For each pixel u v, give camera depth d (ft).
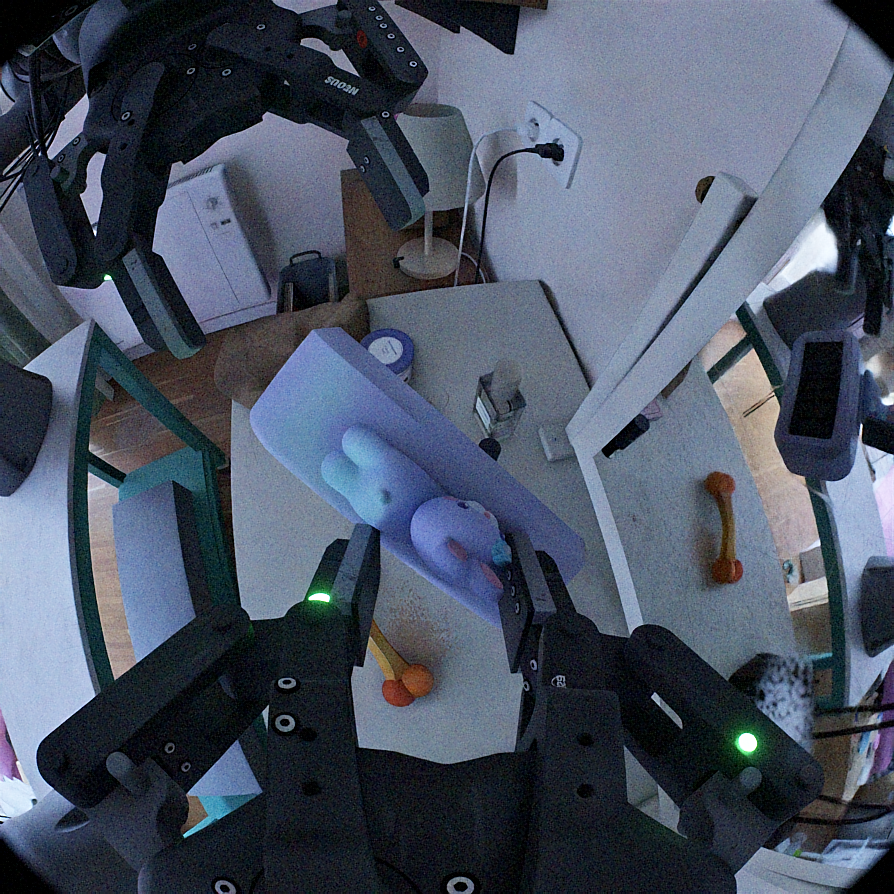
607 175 1.054
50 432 1.301
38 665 0.848
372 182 0.348
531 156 1.508
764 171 0.485
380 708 1.071
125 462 3.838
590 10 0.619
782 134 0.378
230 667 0.192
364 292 2.355
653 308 0.778
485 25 1.027
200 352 4.491
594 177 1.128
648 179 0.875
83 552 1.209
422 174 0.333
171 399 4.203
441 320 1.658
